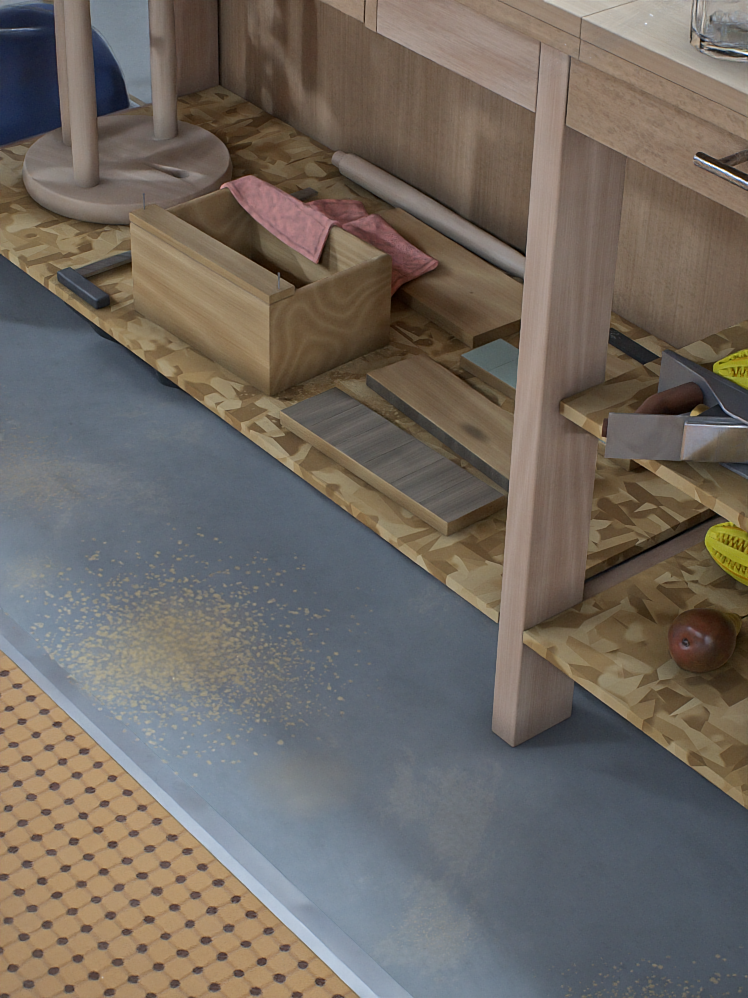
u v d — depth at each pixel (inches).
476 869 87.22
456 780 91.57
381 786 91.15
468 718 94.91
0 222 118.23
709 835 89.18
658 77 67.37
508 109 113.20
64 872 86.18
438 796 90.72
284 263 112.02
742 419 78.60
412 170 121.72
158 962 82.35
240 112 130.70
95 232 117.55
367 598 101.88
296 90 128.04
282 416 101.69
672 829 89.42
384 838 88.56
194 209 109.85
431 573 93.57
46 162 121.63
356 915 84.95
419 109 119.24
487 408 102.34
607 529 95.71
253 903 85.03
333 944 83.39
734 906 85.86
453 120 117.19
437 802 90.42
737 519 77.97
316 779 91.41
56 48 120.44
